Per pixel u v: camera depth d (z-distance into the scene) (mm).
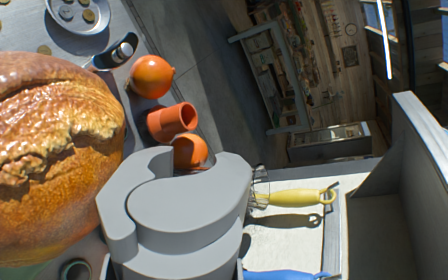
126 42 263
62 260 219
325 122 5727
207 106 2219
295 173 446
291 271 230
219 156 158
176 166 396
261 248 337
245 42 2993
